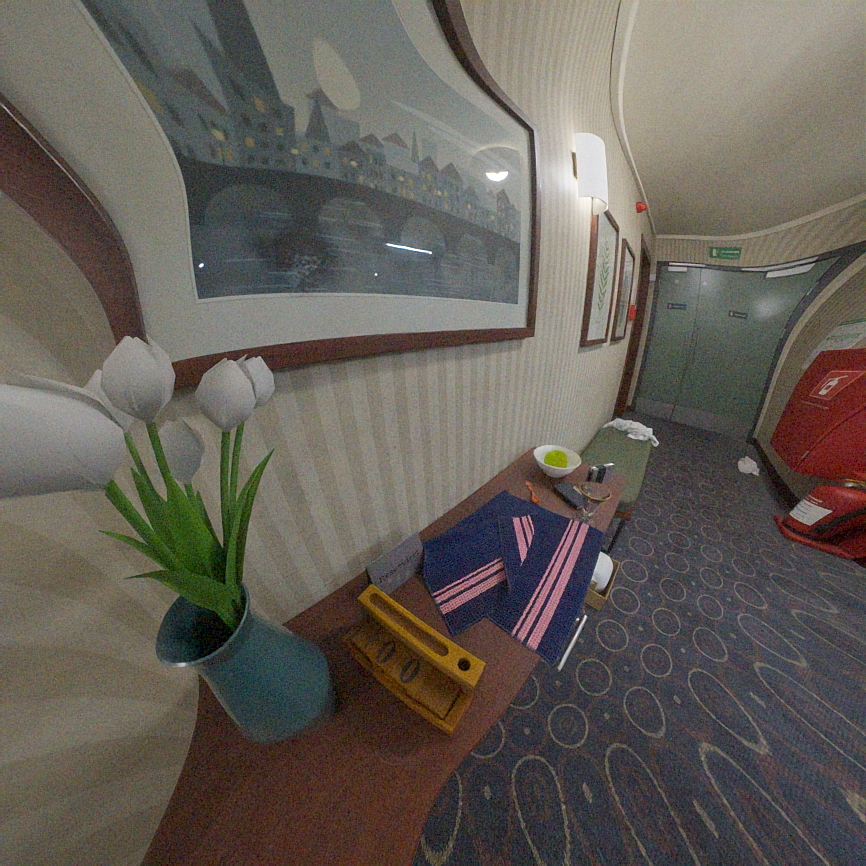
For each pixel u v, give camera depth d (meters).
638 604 1.001
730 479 1.766
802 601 0.814
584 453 1.558
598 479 0.682
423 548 0.483
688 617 0.869
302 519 0.359
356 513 0.431
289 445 0.318
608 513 0.590
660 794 0.472
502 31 0.320
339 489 0.393
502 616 0.382
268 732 0.163
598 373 1.471
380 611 0.309
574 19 0.452
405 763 0.202
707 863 0.436
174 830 0.174
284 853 0.161
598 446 1.627
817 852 0.467
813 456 1.089
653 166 1.162
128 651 0.206
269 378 0.184
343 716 0.250
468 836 0.435
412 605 0.409
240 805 0.176
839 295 1.509
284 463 0.319
